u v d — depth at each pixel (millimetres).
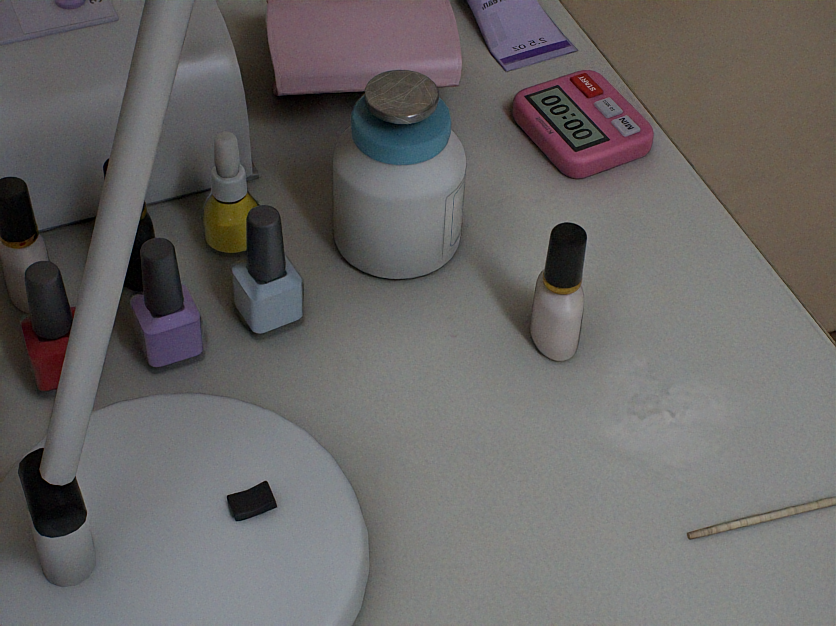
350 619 669
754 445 759
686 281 836
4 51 807
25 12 825
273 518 687
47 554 642
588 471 744
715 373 791
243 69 950
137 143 506
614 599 694
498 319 811
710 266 845
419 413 765
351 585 670
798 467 750
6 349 785
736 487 740
